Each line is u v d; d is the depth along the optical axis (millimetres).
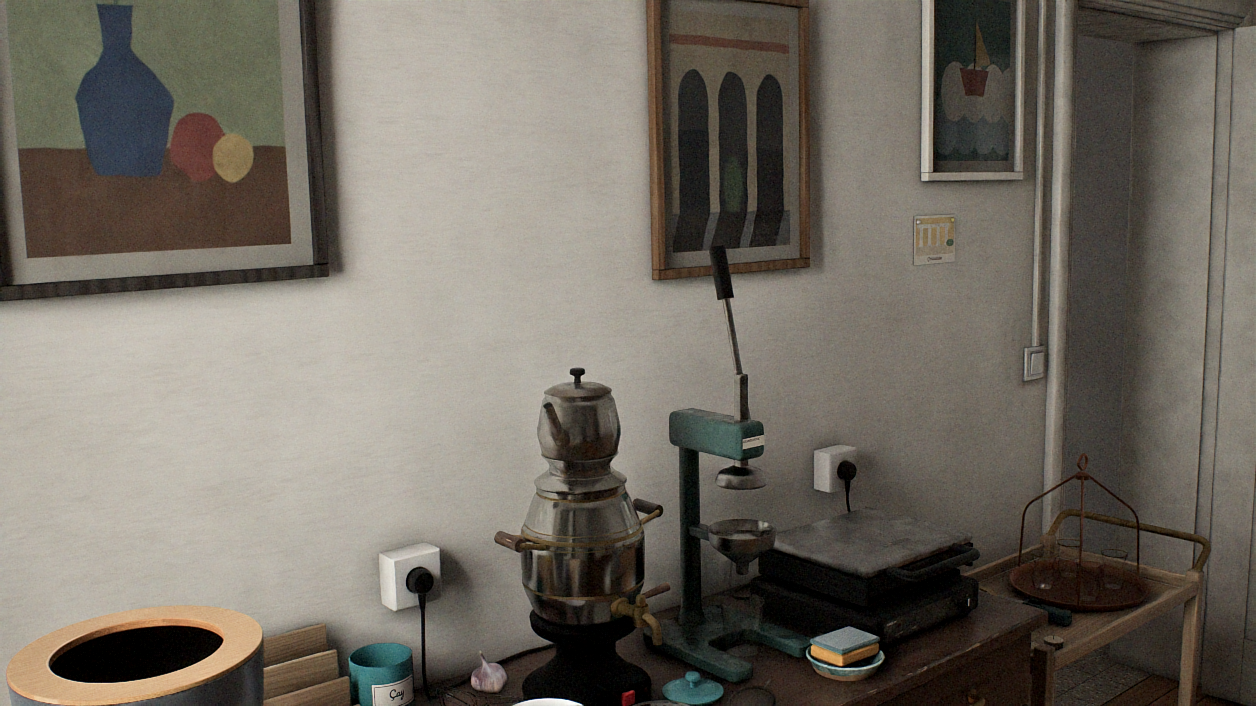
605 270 1931
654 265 1983
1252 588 3407
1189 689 2547
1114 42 3719
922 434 2534
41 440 1401
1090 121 3817
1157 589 2554
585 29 1857
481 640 1846
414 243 1701
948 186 2507
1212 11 3195
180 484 1516
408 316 1706
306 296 1602
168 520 1510
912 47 2384
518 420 1850
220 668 1104
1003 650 1979
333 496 1658
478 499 1816
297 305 1595
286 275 1558
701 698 1689
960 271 2565
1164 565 3654
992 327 2666
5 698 1400
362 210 1643
